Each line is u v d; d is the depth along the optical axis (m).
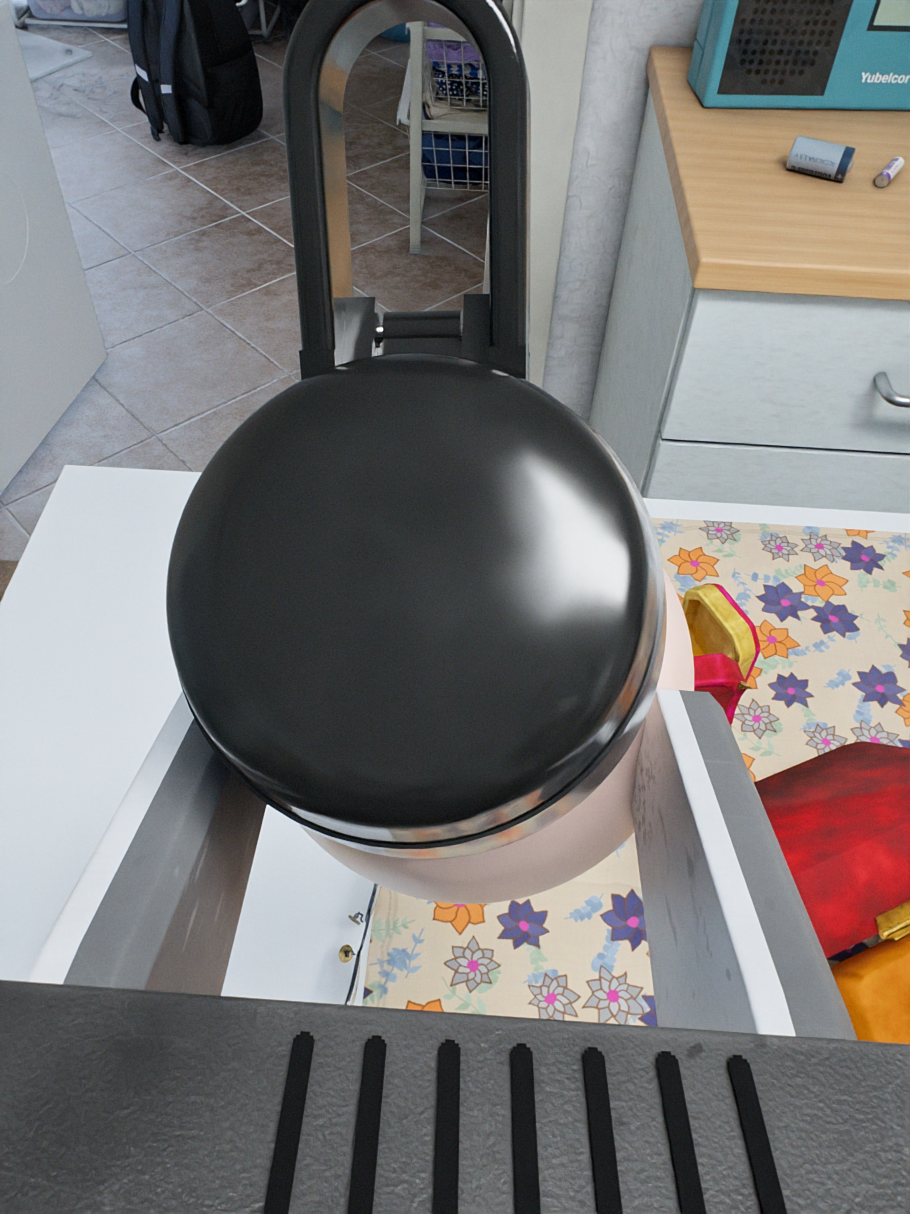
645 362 0.923
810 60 0.843
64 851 0.496
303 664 0.083
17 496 1.744
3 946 0.464
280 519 0.086
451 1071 0.060
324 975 0.459
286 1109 0.057
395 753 0.081
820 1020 0.077
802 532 0.665
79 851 0.497
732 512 0.677
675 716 0.117
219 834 0.102
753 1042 0.063
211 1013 0.063
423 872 0.134
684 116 0.862
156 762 0.103
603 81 1.006
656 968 0.112
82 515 0.656
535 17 0.953
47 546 0.637
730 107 0.873
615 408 1.093
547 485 0.084
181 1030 0.062
